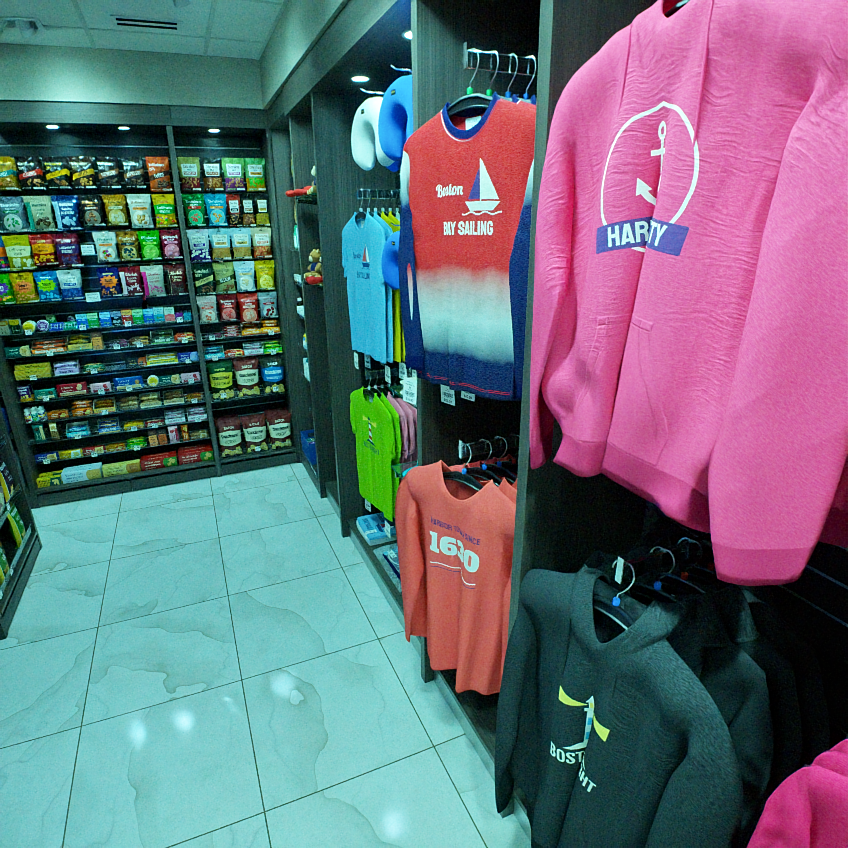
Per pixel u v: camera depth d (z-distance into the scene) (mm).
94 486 3779
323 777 1833
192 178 3522
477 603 1635
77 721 2038
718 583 1069
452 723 2038
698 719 881
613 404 887
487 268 1341
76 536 3320
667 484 834
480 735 1853
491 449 1579
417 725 2032
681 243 724
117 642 2450
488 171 1257
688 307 741
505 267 1311
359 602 2721
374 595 2772
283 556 3110
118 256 3578
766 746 966
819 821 697
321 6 2021
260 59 3292
